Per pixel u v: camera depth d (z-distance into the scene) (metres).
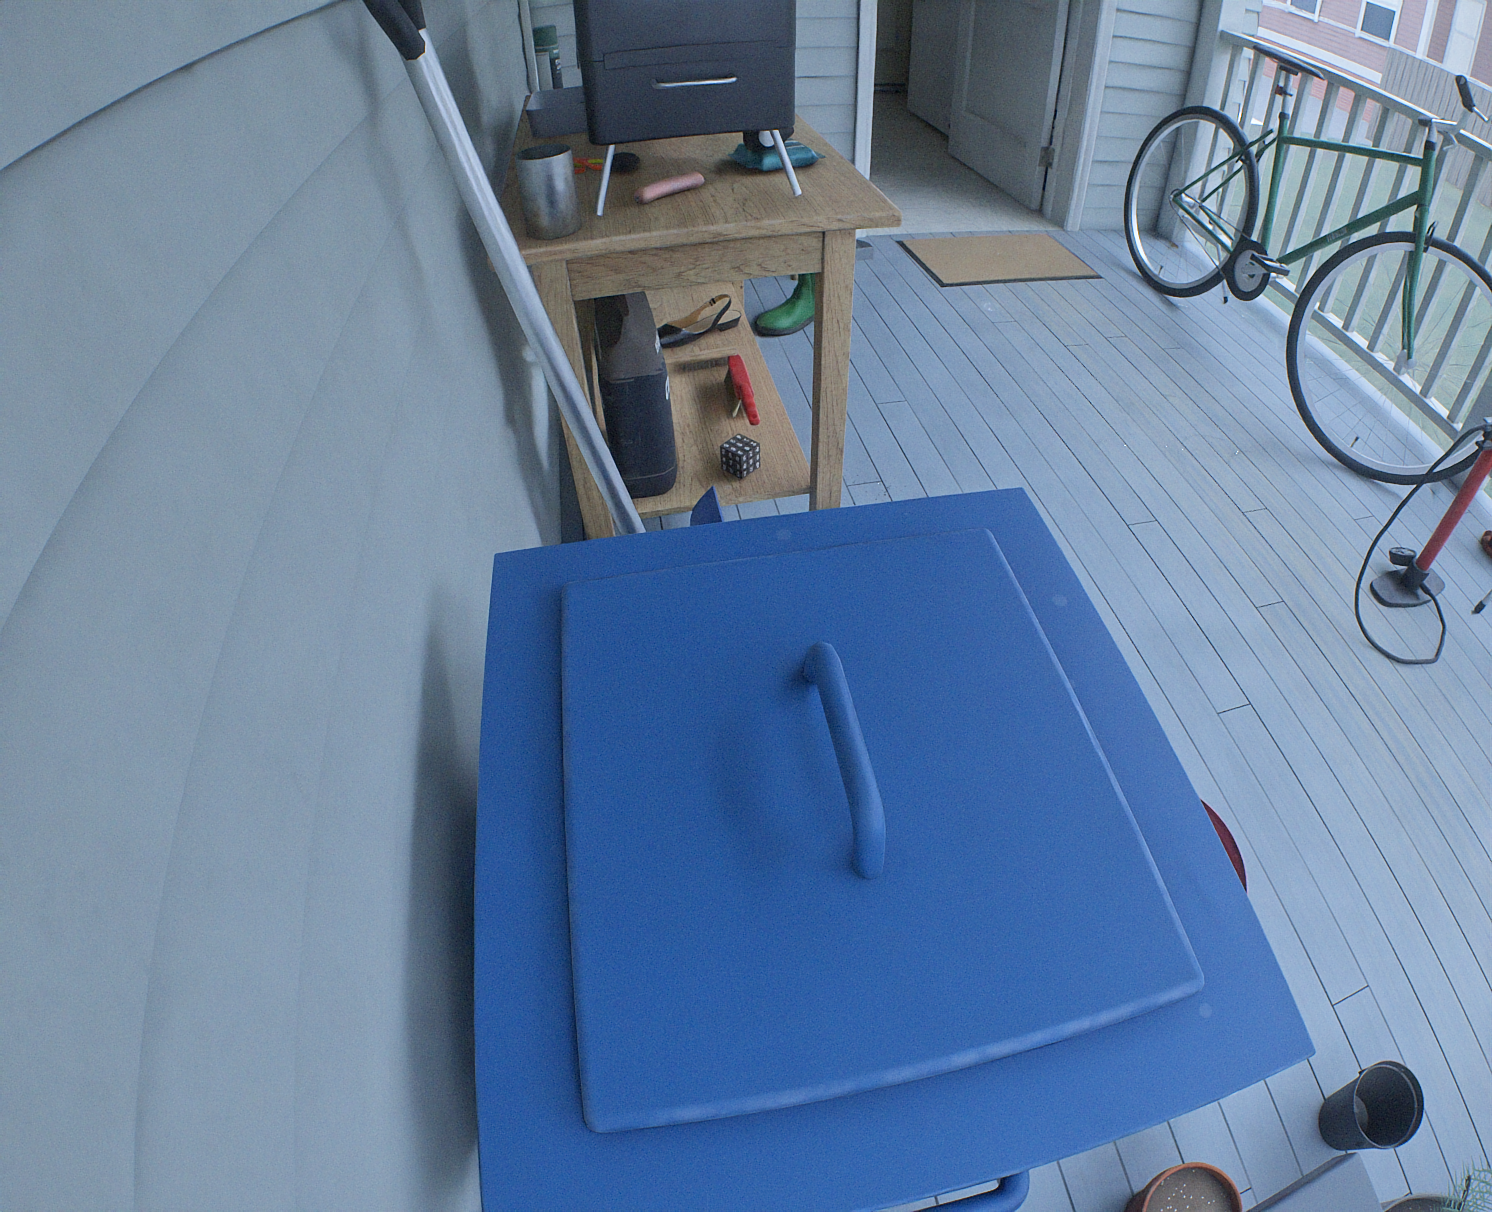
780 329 2.270
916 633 0.548
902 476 1.820
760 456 1.515
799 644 0.543
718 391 1.677
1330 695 1.361
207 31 0.278
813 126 2.499
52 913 0.163
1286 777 1.243
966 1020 0.368
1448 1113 0.796
